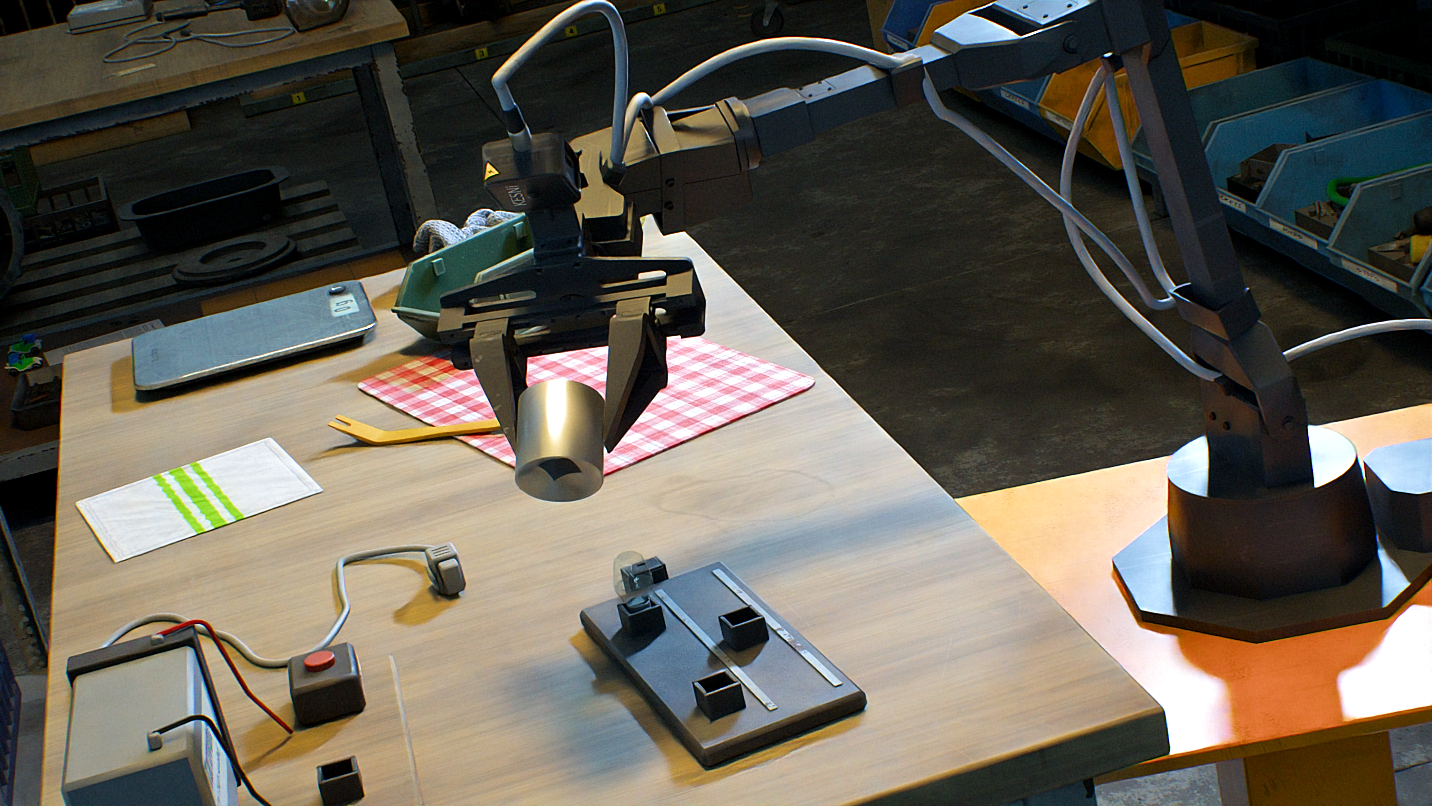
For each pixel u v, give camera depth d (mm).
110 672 1240
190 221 5387
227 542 1678
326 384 1971
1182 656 1488
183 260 5183
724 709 1262
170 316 4739
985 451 3735
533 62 7303
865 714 1258
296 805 1255
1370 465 1573
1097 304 4264
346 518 1676
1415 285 3464
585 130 6326
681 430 1700
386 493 1706
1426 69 4148
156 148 7189
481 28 7667
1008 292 4421
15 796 3028
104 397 2058
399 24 3975
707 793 1214
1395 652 1443
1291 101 4189
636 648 1360
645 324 1254
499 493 1662
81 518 1785
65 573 1685
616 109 1316
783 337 1852
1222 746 1382
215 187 5570
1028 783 1199
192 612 1572
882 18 6181
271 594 1574
